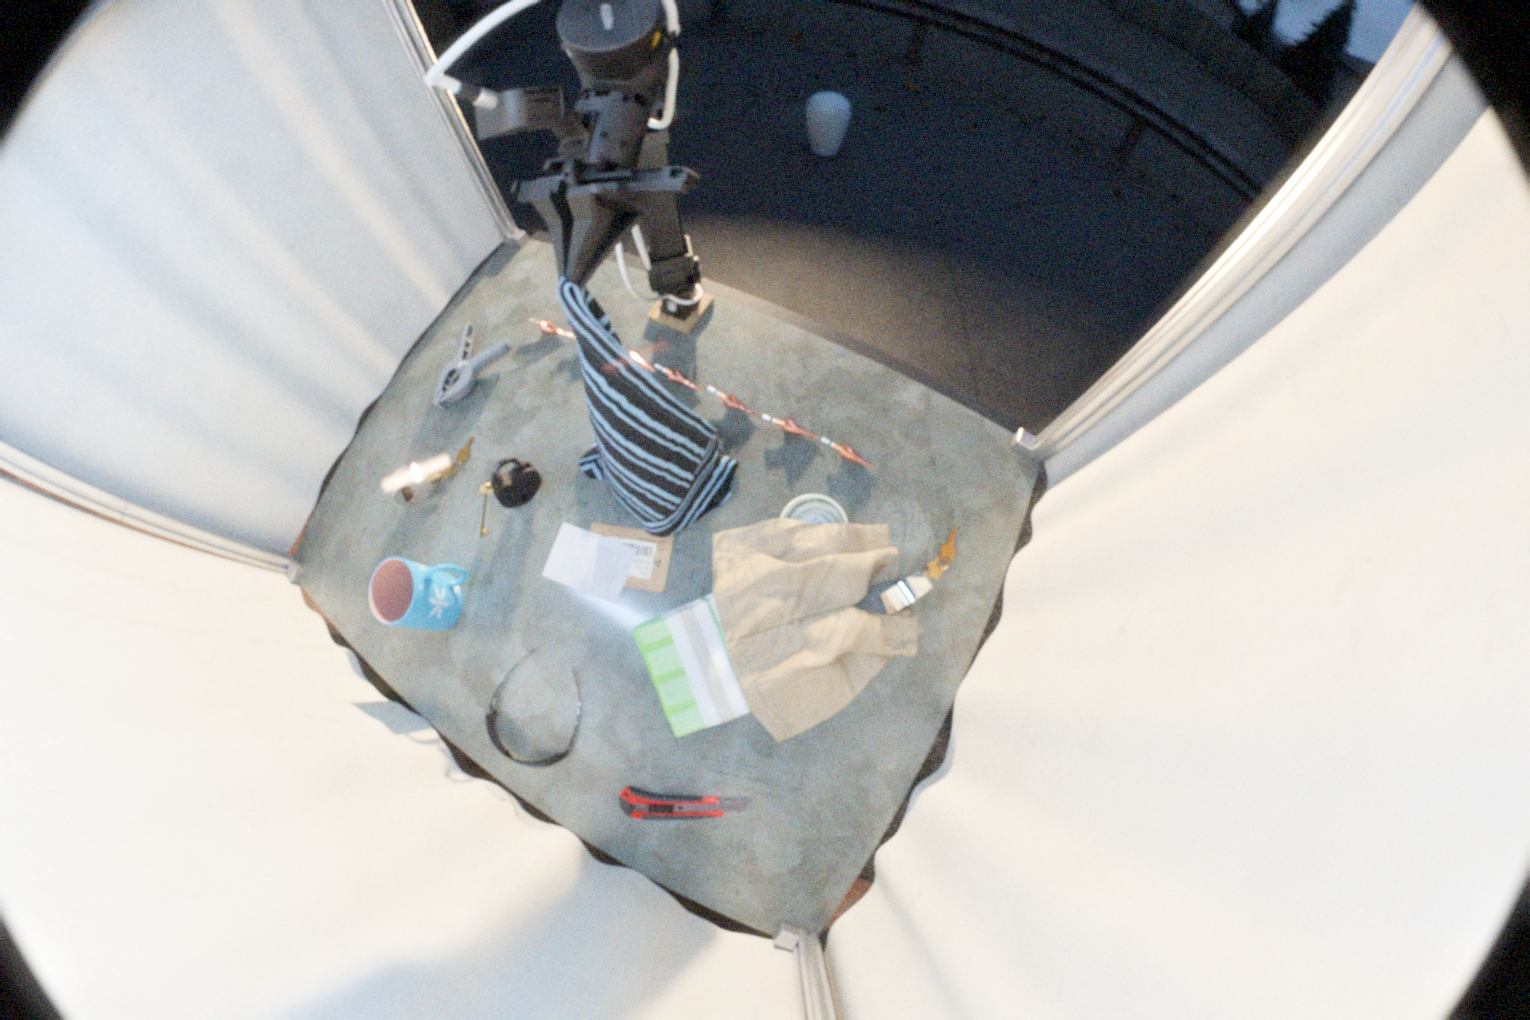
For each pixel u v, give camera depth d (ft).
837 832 1.890
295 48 0.705
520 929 1.112
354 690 1.873
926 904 1.268
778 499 2.293
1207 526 0.915
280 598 1.959
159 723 0.600
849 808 1.920
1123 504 1.403
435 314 2.653
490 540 2.258
